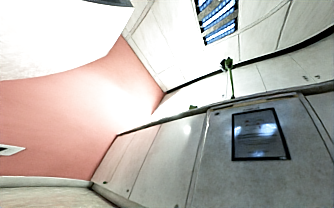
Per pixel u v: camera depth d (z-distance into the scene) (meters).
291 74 0.860
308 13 0.856
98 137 1.000
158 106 1.853
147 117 1.667
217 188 0.345
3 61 0.507
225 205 0.308
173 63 1.447
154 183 0.494
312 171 0.253
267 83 0.925
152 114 1.765
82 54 0.697
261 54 1.175
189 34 1.084
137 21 1.029
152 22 1.016
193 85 1.651
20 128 0.623
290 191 0.256
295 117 0.351
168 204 0.403
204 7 0.898
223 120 0.498
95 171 0.973
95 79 0.930
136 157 0.697
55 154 0.716
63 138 0.751
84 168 0.883
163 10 0.934
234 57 1.274
